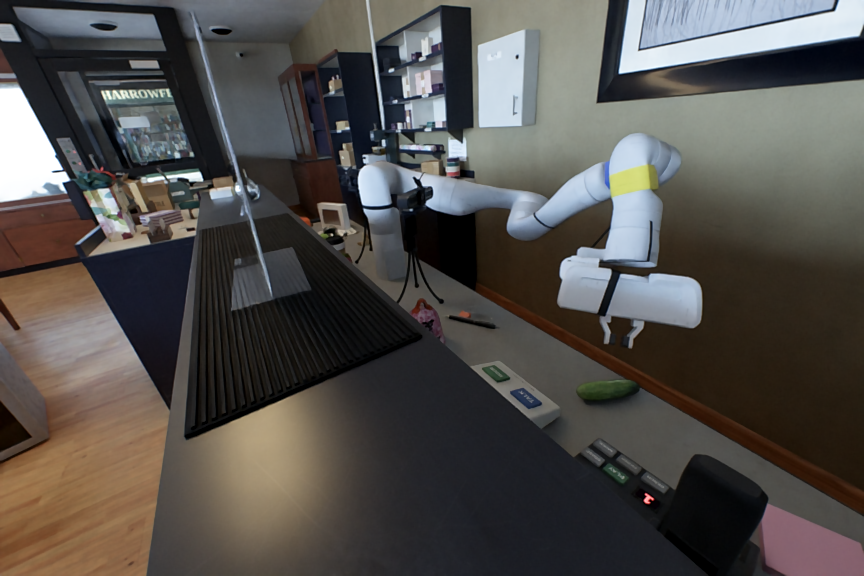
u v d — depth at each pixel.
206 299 0.467
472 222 2.416
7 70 3.434
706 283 1.292
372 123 3.209
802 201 1.011
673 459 0.441
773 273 1.116
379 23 2.760
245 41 4.851
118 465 1.508
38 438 1.638
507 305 2.374
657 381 1.576
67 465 1.529
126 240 1.521
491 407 0.262
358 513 0.198
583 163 1.581
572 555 0.171
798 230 1.037
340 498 0.207
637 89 1.282
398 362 0.320
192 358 0.346
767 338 1.181
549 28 1.530
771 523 0.358
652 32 1.181
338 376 0.308
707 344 1.352
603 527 0.182
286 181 5.808
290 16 3.961
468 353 0.671
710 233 1.234
